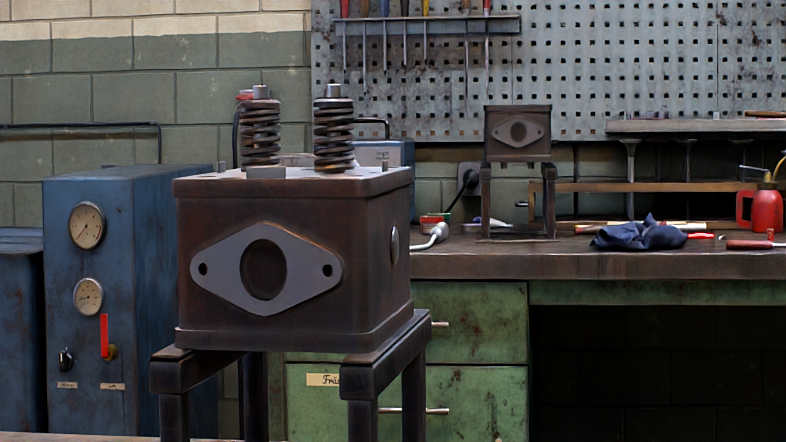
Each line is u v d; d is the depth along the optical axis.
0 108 3.837
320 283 1.023
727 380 3.596
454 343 2.951
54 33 3.802
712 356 3.598
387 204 1.105
